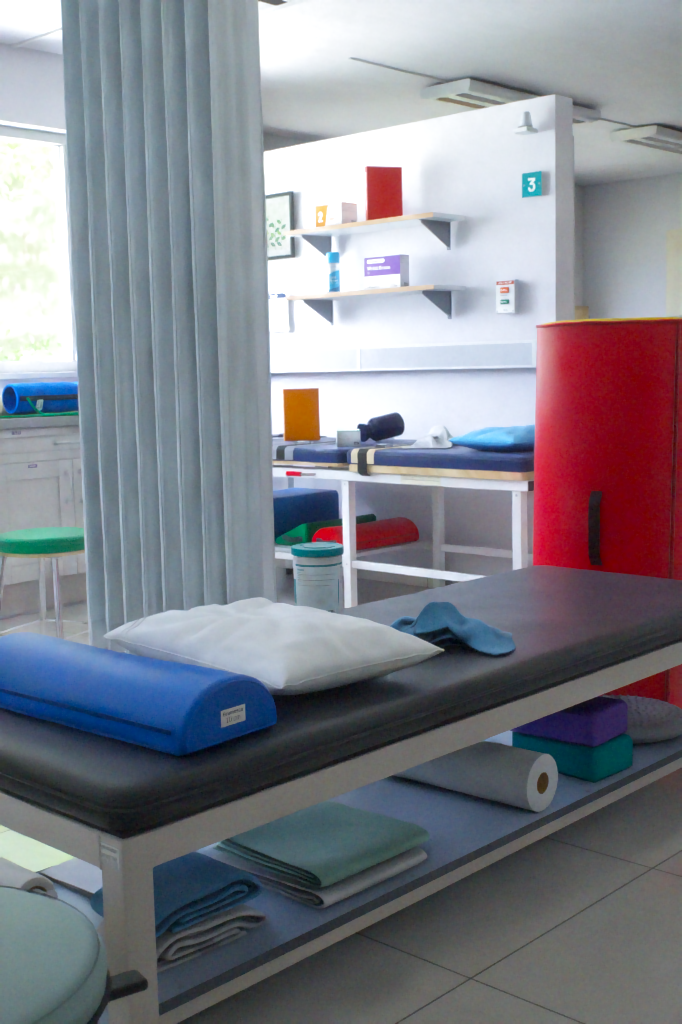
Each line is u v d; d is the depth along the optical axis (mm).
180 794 1690
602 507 3363
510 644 2412
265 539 3006
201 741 1779
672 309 9612
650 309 10098
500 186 5253
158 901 1883
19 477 5181
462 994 2017
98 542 3297
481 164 5309
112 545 3227
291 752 1844
